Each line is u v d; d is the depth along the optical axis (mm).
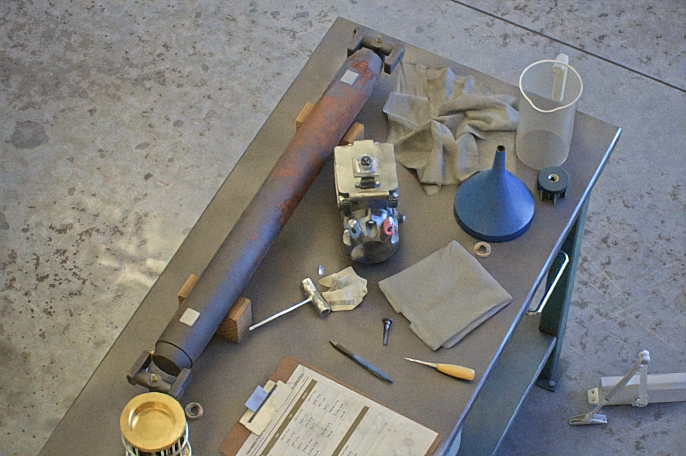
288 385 3365
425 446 3295
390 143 3511
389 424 3320
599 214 4678
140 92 4898
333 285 3458
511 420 4125
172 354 3276
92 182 4734
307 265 3516
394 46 3691
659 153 4785
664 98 4887
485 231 3527
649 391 4329
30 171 4754
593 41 4996
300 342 3422
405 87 3754
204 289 3344
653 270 4583
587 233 4645
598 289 4553
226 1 5075
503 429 4110
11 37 5006
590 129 3696
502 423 4119
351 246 3445
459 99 3683
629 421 4346
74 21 5037
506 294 3463
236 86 4908
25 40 5000
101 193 4715
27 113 4860
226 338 3427
